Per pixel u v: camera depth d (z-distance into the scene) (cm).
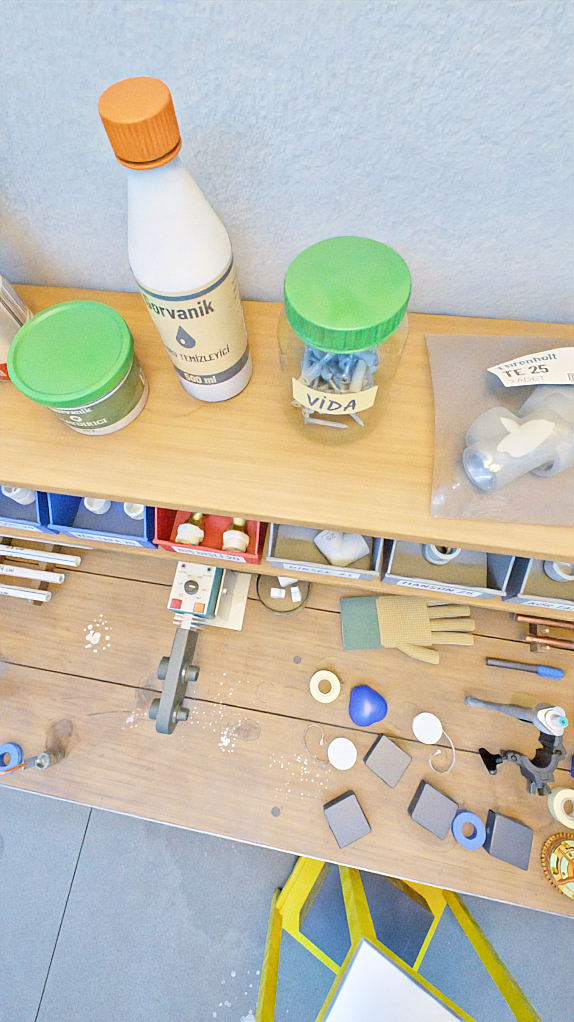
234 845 146.7
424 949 123.5
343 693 78.5
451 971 131.6
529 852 66.1
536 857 68.2
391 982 64.3
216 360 30.7
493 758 70.6
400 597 82.0
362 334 22.6
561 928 133.3
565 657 77.9
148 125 18.5
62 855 149.3
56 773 77.3
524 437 27.7
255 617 84.3
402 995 63.7
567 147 25.0
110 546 55.9
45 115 28.0
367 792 72.9
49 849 150.2
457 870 68.4
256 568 53.5
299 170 28.6
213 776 75.4
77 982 137.1
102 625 85.9
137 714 79.6
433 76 23.0
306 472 32.8
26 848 150.8
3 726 80.7
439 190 28.3
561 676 75.6
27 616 87.6
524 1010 81.2
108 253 37.4
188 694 80.3
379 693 78.0
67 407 30.2
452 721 75.7
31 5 23.0
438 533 30.4
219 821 73.0
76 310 32.4
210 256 24.1
